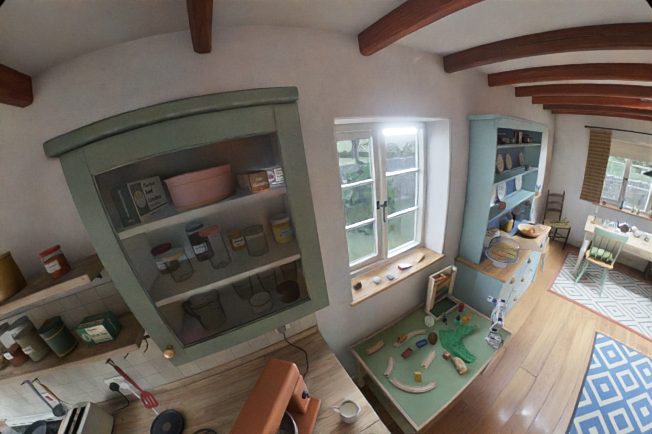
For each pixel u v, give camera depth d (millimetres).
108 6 253
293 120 491
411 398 1016
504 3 413
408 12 523
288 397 604
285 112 476
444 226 1512
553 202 2807
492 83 1248
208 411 774
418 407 959
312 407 761
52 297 518
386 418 1324
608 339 1167
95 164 320
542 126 1504
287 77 717
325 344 1103
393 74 911
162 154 388
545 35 509
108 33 344
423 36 769
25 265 436
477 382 1400
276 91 432
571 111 1995
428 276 1615
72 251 537
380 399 1347
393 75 913
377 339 1454
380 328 1537
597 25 303
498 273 1418
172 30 472
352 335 1402
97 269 475
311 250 638
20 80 244
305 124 814
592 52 496
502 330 1269
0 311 272
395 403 996
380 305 1432
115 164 342
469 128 1302
